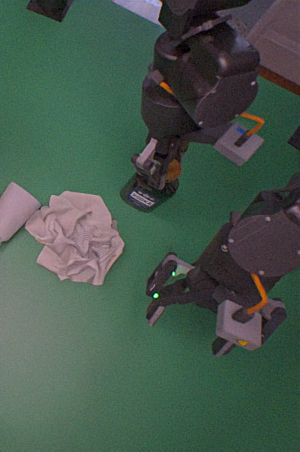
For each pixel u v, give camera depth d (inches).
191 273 18.29
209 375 23.72
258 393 23.43
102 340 24.31
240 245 14.39
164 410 23.15
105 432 22.80
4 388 23.49
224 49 13.30
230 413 23.11
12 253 25.92
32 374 23.73
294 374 23.74
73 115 28.99
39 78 29.94
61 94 29.53
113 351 24.12
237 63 13.11
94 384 23.56
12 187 24.80
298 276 25.50
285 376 23.71
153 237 26.26
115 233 25.77
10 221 24.47
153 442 22.65
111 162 27.88
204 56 13.79
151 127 18.45
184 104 14.99
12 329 24.50
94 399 23.32
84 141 28.36
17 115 28.99
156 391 23.45
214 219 26.63
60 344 24.24
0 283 25.34
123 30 31.28
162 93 17.00
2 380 23.62
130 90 29.64
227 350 19.56
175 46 15.70
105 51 30.68
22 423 22.94
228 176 27.57
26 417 23.03
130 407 23.20
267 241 13.79
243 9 71.95
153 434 22.78
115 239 25.60
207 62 13.70
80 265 25.08
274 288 25.27
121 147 28.23
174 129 17.77
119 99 29.40
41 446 22.59
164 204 26.95
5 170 27.68
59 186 27.33
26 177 27.53
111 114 29.02
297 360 23.98
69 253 24.79
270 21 62.15
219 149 17.39
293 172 27.66
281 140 28.41
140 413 23.10
